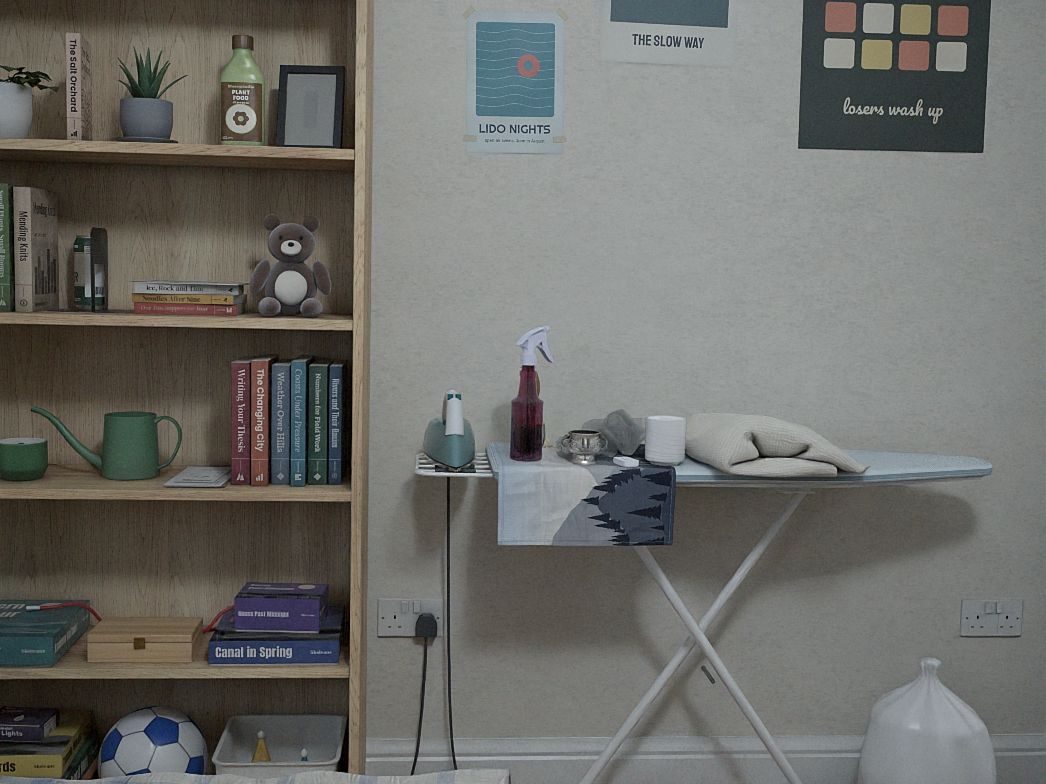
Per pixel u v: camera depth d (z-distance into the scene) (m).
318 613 2.424
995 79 2.679
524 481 2.302
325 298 2.583
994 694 2.829
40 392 2.555
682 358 2.687
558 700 2.745
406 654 2.706
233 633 2.559
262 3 2.510
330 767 2.412
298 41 2.524
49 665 2.336
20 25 2.476
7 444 2.341
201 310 2.358
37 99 2.494
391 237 2.608
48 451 2.569
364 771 2.656
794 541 2.751
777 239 2.677
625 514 2.321
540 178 2.621
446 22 2.571
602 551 2.718
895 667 2.802
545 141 2.612
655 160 2.637
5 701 2.617
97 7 2.485
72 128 2.255
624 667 2.750
